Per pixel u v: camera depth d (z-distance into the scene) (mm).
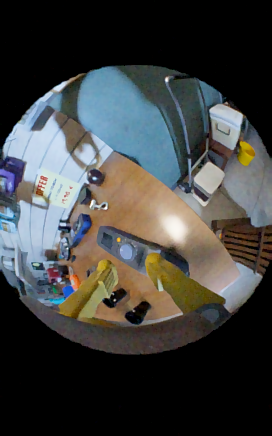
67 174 309
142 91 171
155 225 192
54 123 130
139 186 235
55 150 208
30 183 205
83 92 95
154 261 84
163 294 140
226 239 461
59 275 343
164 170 701
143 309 122
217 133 412
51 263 654
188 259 139
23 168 134
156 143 465
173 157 636
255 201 400
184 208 166
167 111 301
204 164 701
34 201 261
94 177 295
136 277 185
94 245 286
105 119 244
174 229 168
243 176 527
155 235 187
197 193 802
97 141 286
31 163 164
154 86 147
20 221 232
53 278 333
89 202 355
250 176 445
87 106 160
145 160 529
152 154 519
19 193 177
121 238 186
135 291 175
